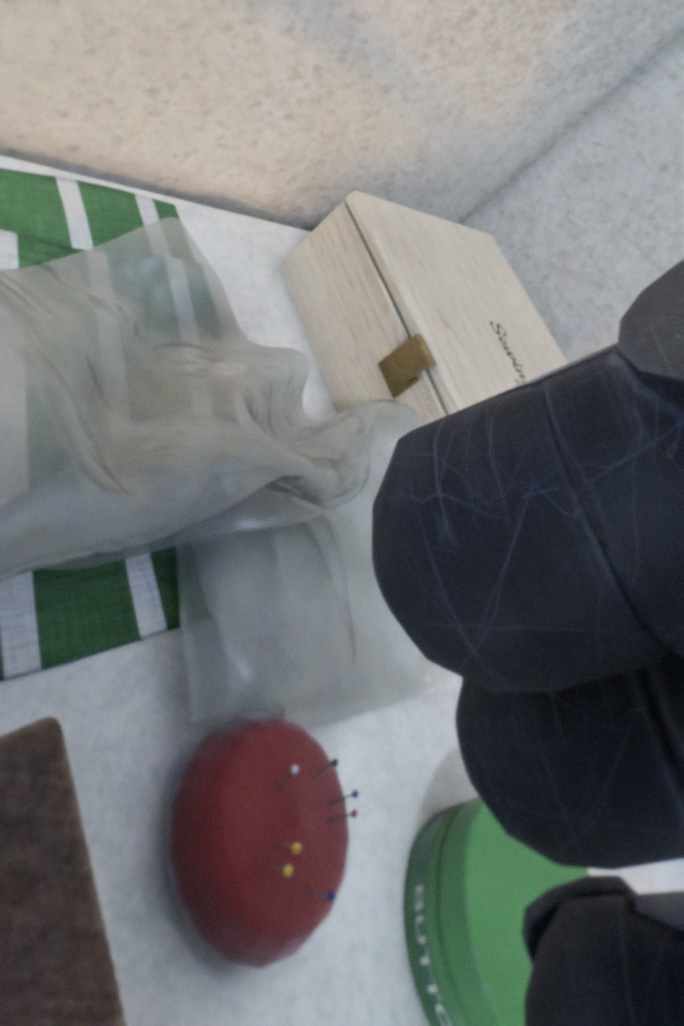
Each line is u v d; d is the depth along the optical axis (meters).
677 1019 0.067
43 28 0.353
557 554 0.051
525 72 0.521
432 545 0.056
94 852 0.229
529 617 0.053
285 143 0.487
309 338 0.470
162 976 0.221
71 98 0.393
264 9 0.393
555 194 0.605
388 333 0.425
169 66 0.400
